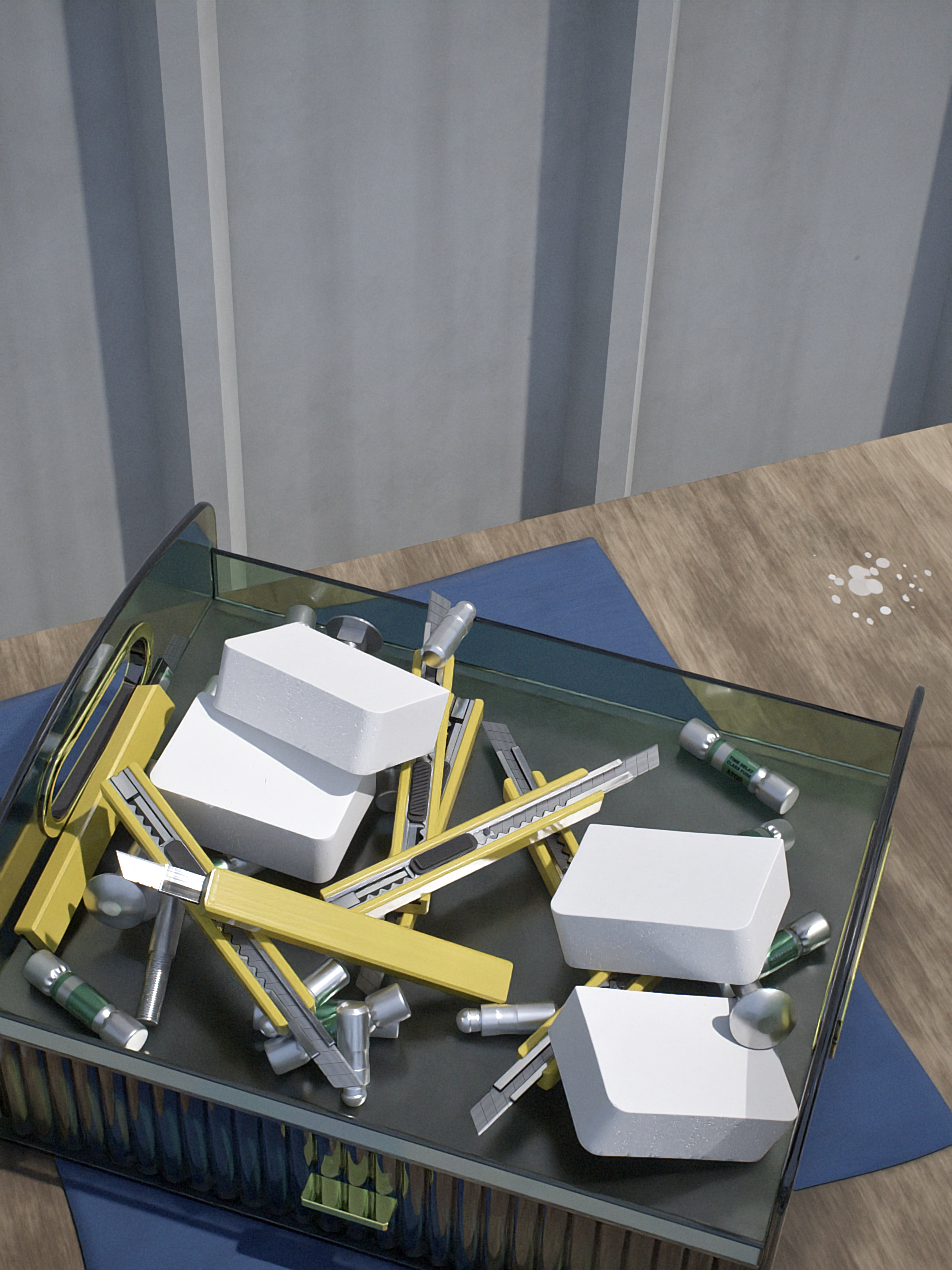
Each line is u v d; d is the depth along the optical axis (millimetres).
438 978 881
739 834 926
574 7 1143
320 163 1156
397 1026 878
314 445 1285
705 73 1198
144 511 1277
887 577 1171
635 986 882
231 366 1219
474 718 982
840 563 1176
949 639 1144
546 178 1210
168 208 1123
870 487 1214
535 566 1167
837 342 1368
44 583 1289
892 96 1251
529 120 1181
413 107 1152
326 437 1284
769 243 1295
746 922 852
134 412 1226
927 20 1223
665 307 1302
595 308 1270
